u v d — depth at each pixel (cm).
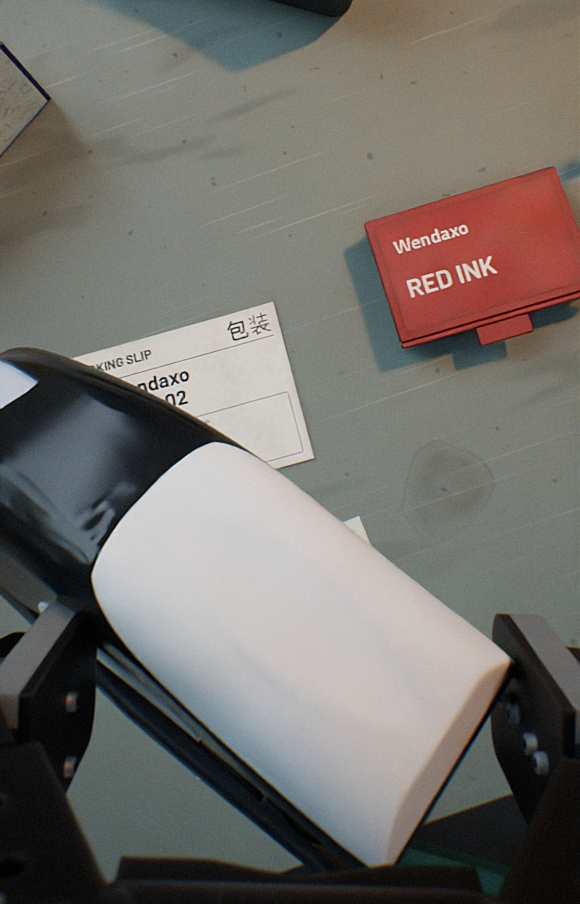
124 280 42.9
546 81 42.9
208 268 42.6
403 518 39.5
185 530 13.3
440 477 39.7
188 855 37.6
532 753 11.8
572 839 7.1
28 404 15.9
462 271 39.9
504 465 39.5
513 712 12.7
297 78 44.1
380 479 39.9
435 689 12.0
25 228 43.9
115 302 42.7
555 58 43.1
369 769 11.5
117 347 42.1
